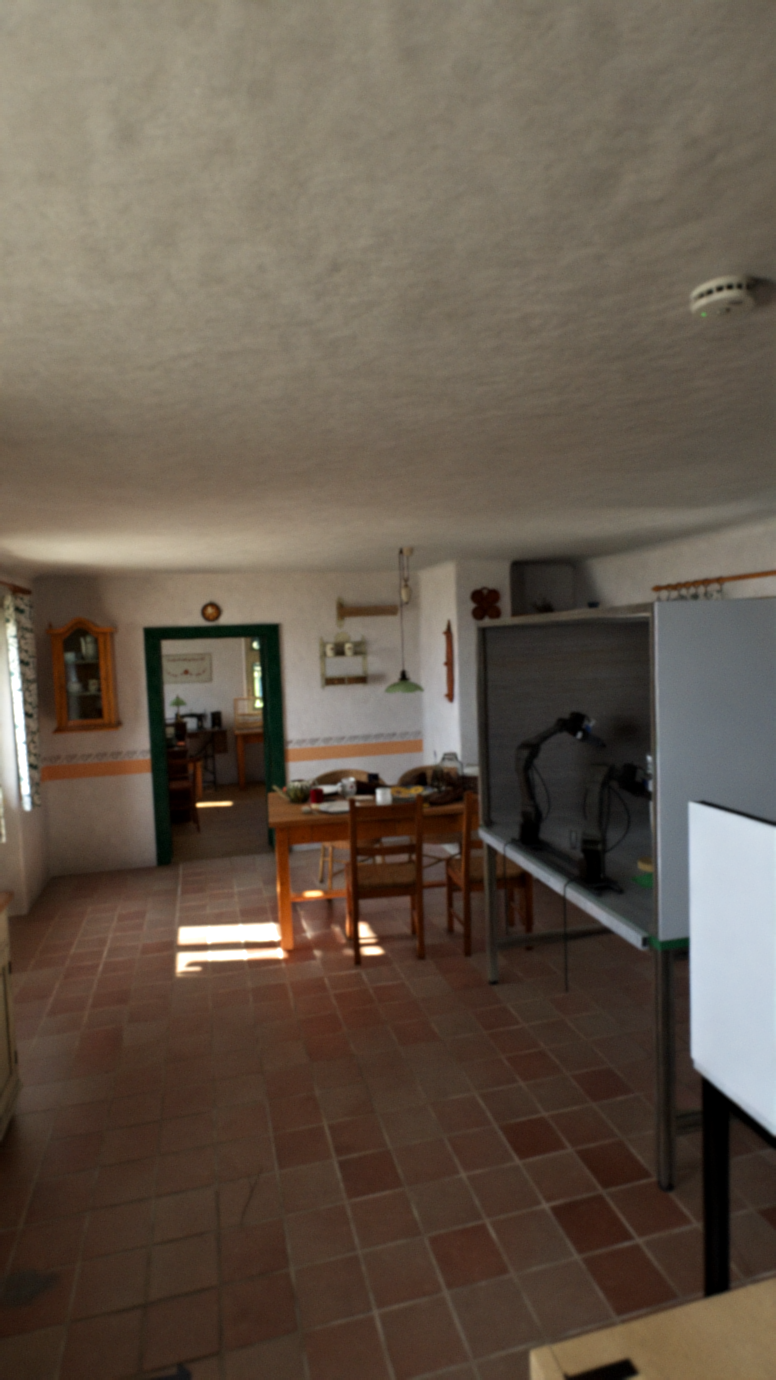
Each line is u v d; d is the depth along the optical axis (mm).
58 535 3775
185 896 5188
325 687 6247
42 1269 2078
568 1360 1038
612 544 4996
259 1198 2315
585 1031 3223
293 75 793
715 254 1203
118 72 780
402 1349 1803
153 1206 2300
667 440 2352
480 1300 1929
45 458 2295
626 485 3038
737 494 3330
